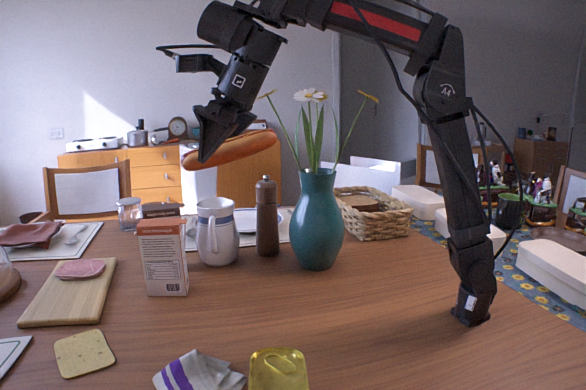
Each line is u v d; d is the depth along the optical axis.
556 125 4.321
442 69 0.433
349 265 0.789
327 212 0.725
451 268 0.748
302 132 3.414
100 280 0.664
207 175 2.329
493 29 3.697
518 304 0.575
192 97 3.086
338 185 2.496
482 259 0.500
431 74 0.437
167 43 2.912
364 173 2.333
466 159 0.474
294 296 0.664
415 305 0.614
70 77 2.743
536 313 0.539
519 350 0.452
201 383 0.406
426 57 0.445
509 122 4.053
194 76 3.046
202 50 3.008
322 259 0.742
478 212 0.489
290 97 3.308
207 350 0.501
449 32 0.420
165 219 0.654
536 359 0.429
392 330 0.545
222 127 0.490
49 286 0.618
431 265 0.770
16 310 0.549
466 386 0.399
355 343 0.518
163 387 0.390
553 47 4.005
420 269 0.754
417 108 0.457
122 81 2.886
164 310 0.603
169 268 0.639
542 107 4.171
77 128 2.867
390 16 0.438
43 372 0.411
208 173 2.329
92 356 0.452
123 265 0.772
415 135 3.866
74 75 2.749
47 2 2.536
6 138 2.694
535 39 3.897
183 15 2.884
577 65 4.178
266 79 3.214
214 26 0.462
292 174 3.484
